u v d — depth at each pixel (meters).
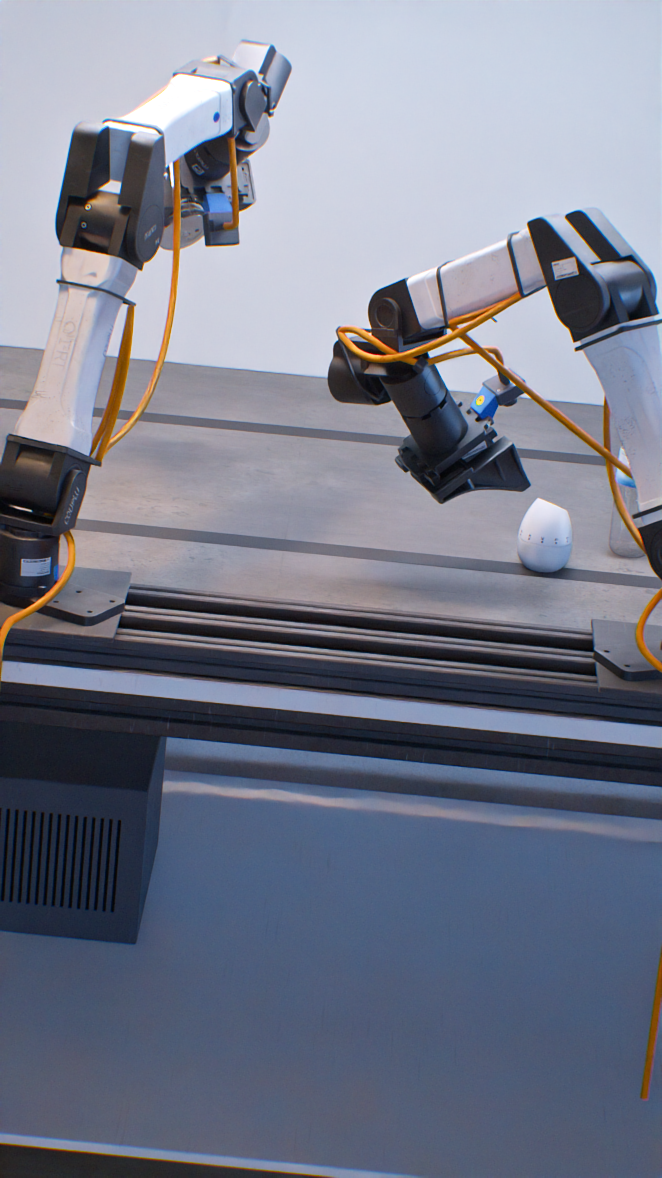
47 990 3.708
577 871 4.160
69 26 4.089
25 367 4.140
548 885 4.111
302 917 3.955
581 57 4.074
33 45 4.098
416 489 3.804
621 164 4.116
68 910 3.829
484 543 3.637
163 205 3.230
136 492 3.695
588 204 4.135
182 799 4.263
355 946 3.892
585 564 3.599
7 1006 3.662
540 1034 3.718
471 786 4.468
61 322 3.202
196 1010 3.695
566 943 3.954
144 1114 3.456
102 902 3.824
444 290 3.311
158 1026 3.650
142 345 4.220
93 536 3.535
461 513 3.733
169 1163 3.832
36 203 4.165
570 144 4.110
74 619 3.167
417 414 3.389
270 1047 3.627
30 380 4.087
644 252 4.152
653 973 3.897
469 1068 3.623
